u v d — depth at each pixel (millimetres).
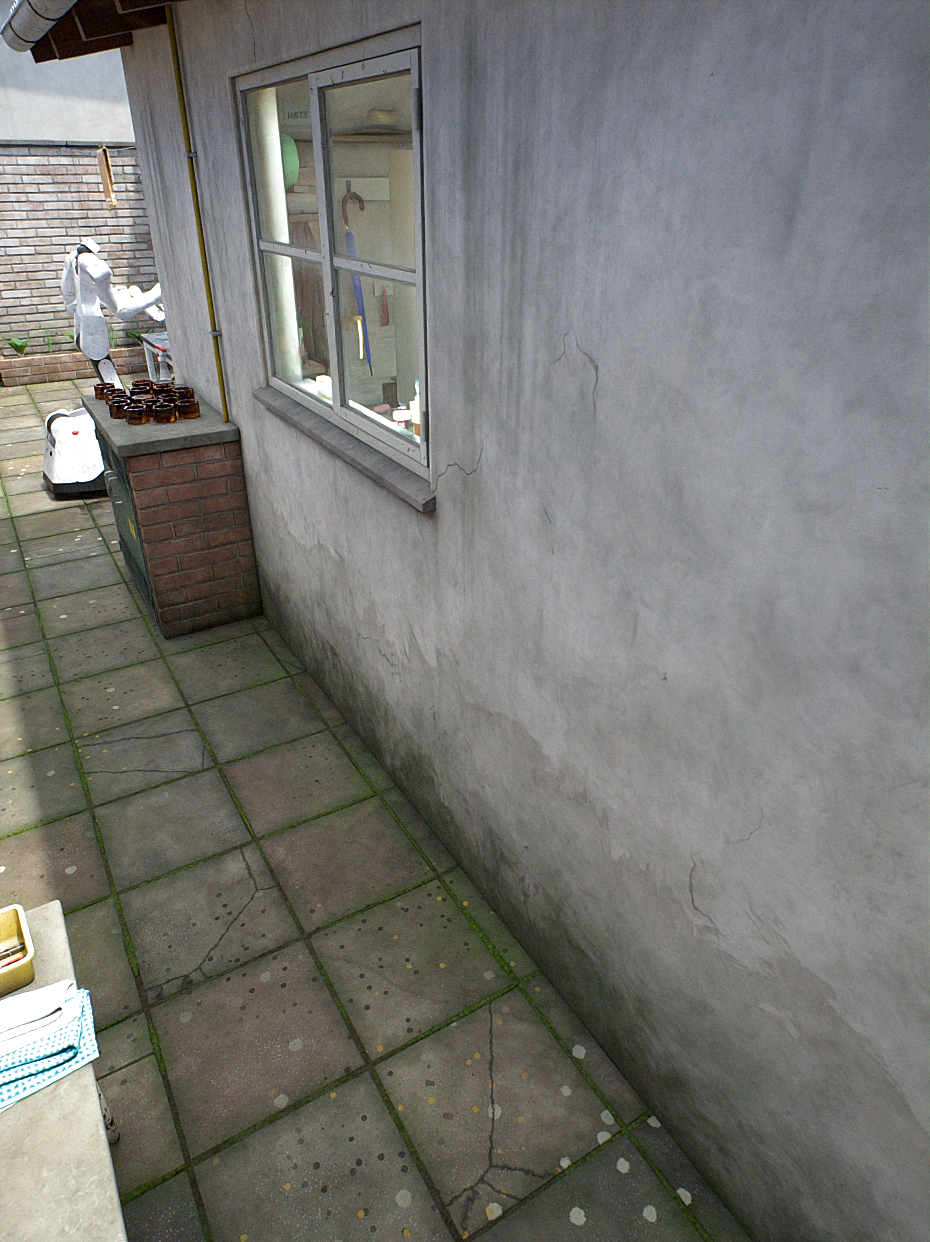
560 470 1433
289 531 2961
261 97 2439
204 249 2957
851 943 1119
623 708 1445
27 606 3692
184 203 3098
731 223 1001
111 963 2029
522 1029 1873
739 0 919
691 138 1021
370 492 2209
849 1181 1240
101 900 2204
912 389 858
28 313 7556
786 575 1061
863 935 1097
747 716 1185
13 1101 1093
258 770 2683
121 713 2964
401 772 2548
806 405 973
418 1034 1862
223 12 2277
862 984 1120
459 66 1399
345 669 2787
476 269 1506
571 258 1271
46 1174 1017
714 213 1019
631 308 1185
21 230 7263
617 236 1174
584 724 1568
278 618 3409
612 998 1736
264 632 3486
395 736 2516
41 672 3206
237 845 2384
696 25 975
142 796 2570
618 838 1563
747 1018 1357
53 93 7937
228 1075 1778
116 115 8269
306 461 2606
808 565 1027
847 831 1077
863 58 818
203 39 2471
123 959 2040
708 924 1386
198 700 3037
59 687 3116
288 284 2704
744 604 1136
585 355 1299
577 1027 1877
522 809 1886
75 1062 1139
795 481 1013
